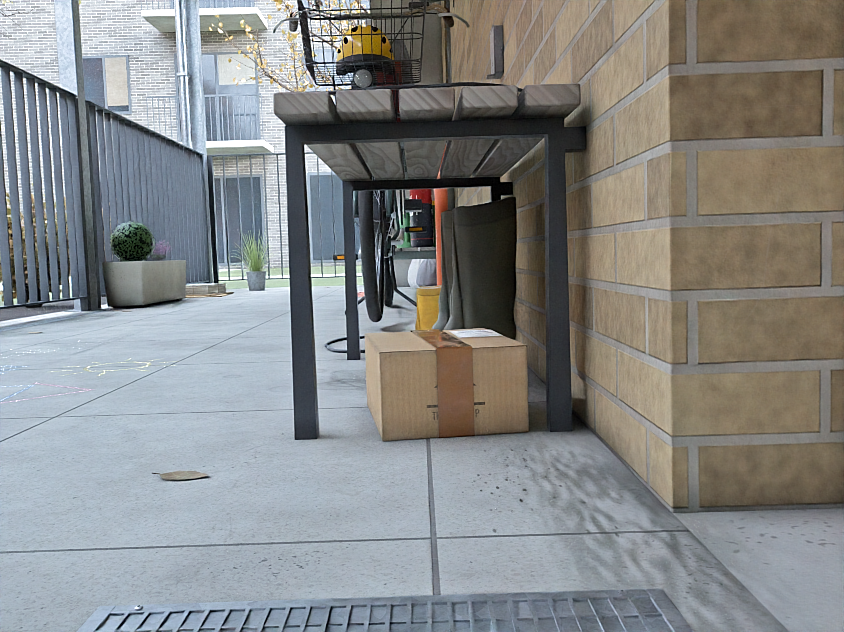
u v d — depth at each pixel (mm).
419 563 629
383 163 1538
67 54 4030
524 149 1391
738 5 696
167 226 5479
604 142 944
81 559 662
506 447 992
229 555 659
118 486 873
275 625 526
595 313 1019
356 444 1032
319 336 2443
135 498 827
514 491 810
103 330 2904
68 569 641
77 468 956
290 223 1046
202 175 6390
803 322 717
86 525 747
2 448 1074
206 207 6446
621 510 742
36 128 3604
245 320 3169
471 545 665
